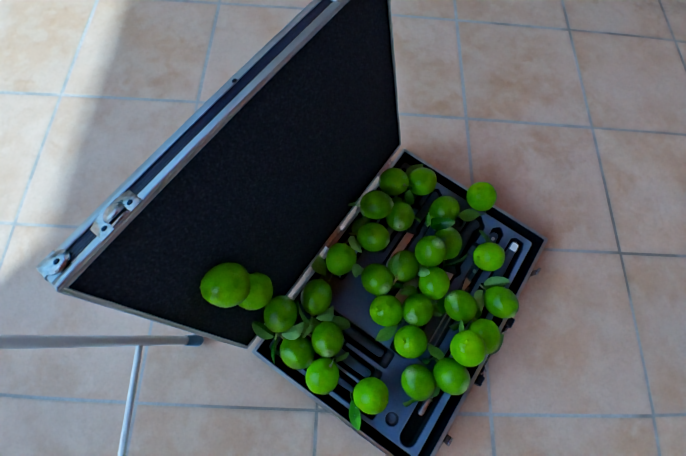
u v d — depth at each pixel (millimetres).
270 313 516
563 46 886
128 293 318
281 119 380
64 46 804
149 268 325
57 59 791
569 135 798
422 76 829
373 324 591
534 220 724
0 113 739
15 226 662
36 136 726
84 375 586
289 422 581
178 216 326
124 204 285
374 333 586
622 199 752
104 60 797
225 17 857
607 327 661
